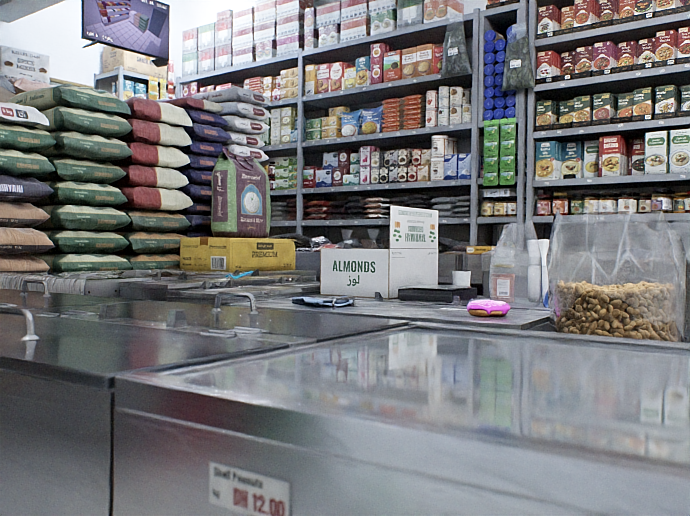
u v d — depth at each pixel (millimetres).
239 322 1105
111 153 2874
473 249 3560
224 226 3008
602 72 3441
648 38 3485
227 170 3008
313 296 2307
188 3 5891
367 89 4328
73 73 5564
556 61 3649
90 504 668
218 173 3029
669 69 3235
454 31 3859
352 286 2287
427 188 4160
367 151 4359
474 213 3868
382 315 1712
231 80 5377
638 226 3627
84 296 1615
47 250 2800
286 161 4793
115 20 4277
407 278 2303
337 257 2321
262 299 2154
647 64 3303
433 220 2452
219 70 5184
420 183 4091
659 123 3264
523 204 3702
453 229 4313
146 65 5711
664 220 3254
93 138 2826
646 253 1925
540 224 3929
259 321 1123
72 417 683
